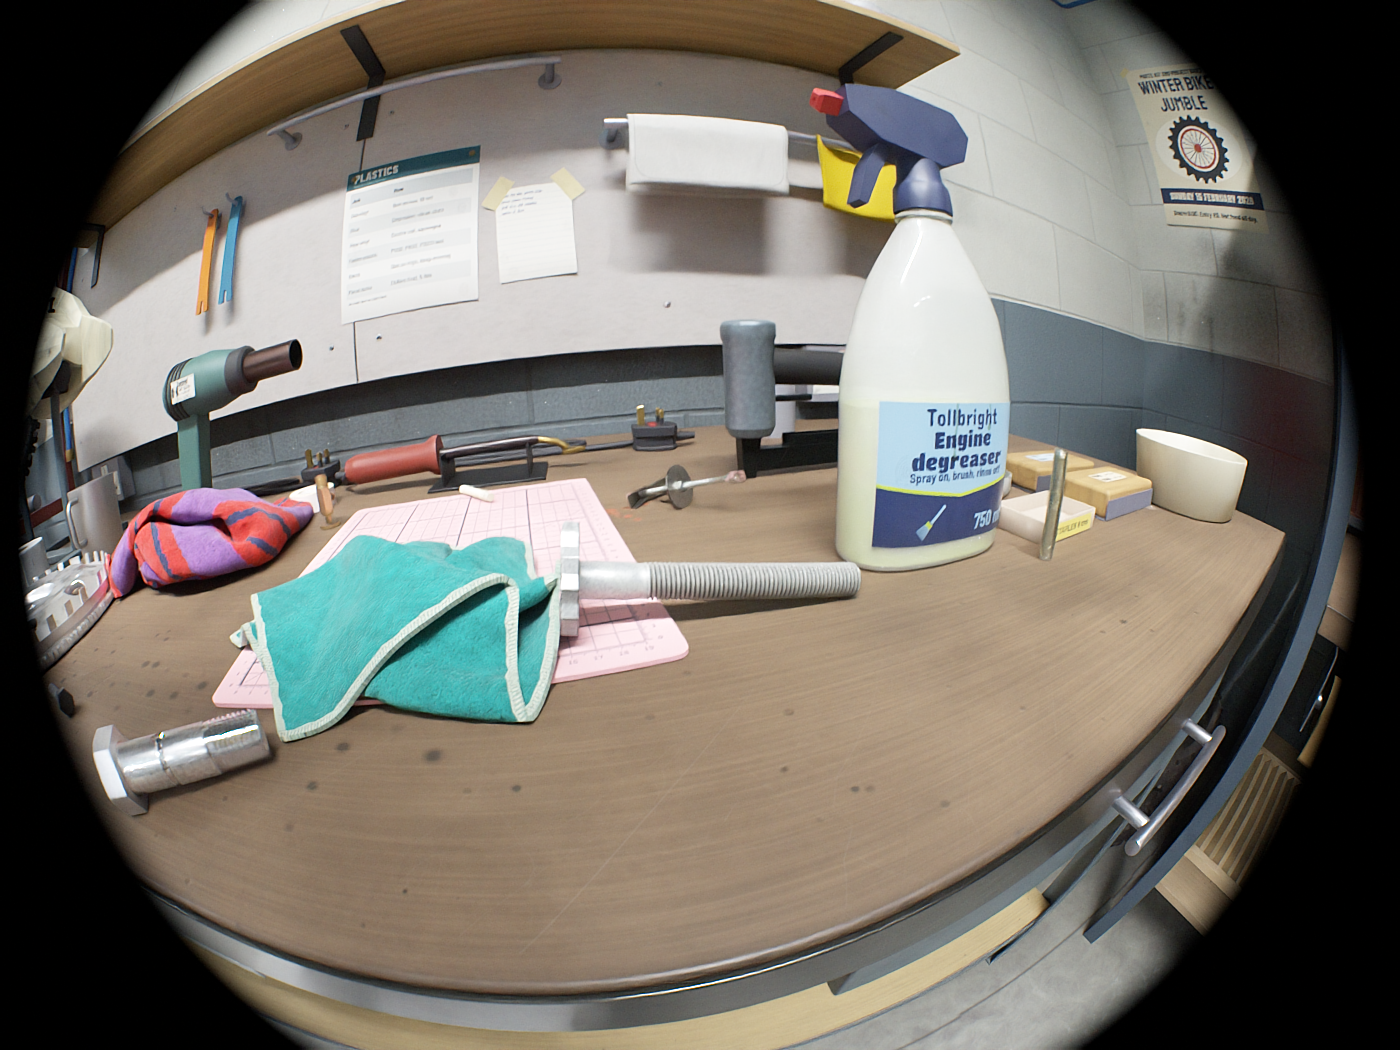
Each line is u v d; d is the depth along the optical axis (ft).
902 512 0.783
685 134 1.718
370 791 0.371
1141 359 3.359
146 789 0.196
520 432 2.307
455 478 1.617
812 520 1.105
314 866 0.257
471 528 1.111
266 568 0.898
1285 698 0.686
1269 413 1.877
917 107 0.628
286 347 1.262
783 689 0.556
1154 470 1.037
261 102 1.071
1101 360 3.170
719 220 2.128
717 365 2.448
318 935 0.186
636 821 0.378
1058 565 0.784
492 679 0.526
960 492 0.790
